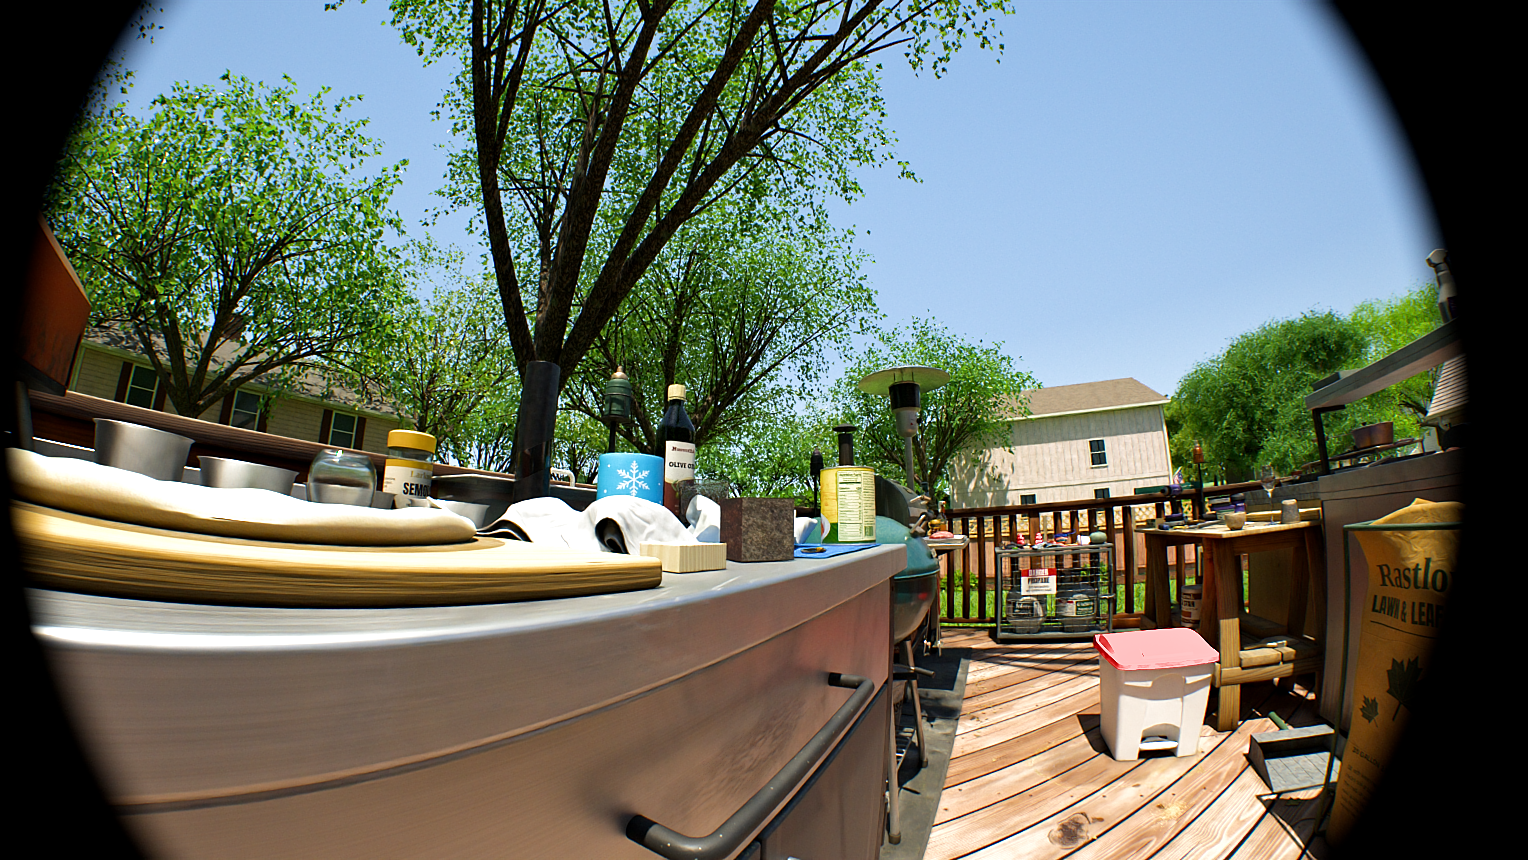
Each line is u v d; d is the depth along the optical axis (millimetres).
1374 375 570
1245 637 1130
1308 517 919
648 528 360
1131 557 2670
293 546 96
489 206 4025
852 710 272
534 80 6129
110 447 177
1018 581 2967
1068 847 718
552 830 117
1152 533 1806
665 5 3417
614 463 590
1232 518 1115
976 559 9454
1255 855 399
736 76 5334
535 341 5230
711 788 195
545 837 114
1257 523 1204
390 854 72
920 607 1148
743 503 346
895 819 926
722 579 234
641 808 153
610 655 137
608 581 170
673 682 185
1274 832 421
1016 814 919
